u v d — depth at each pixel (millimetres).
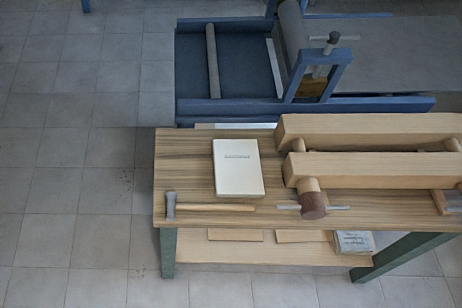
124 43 2631
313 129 1102
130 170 2067
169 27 2692
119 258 1805
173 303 1678
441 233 1128
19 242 1882
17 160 2152
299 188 1038
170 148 1219
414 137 1092
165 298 1692
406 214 1048
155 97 2342
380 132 1082
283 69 1352
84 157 2134
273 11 1435
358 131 1088
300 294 1664
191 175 1160
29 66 2567
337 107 1243
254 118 1290
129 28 2714
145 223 1893
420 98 1215
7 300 1733
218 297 1680
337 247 1522
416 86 1228
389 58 1302
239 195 1097
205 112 1295
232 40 1505
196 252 1571
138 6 2845
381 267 1449
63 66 2545
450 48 1309
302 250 1547
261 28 1505
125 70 2487
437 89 1215
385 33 1370
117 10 2836
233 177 1122
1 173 2111
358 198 1083
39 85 2463
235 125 1907
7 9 2931
